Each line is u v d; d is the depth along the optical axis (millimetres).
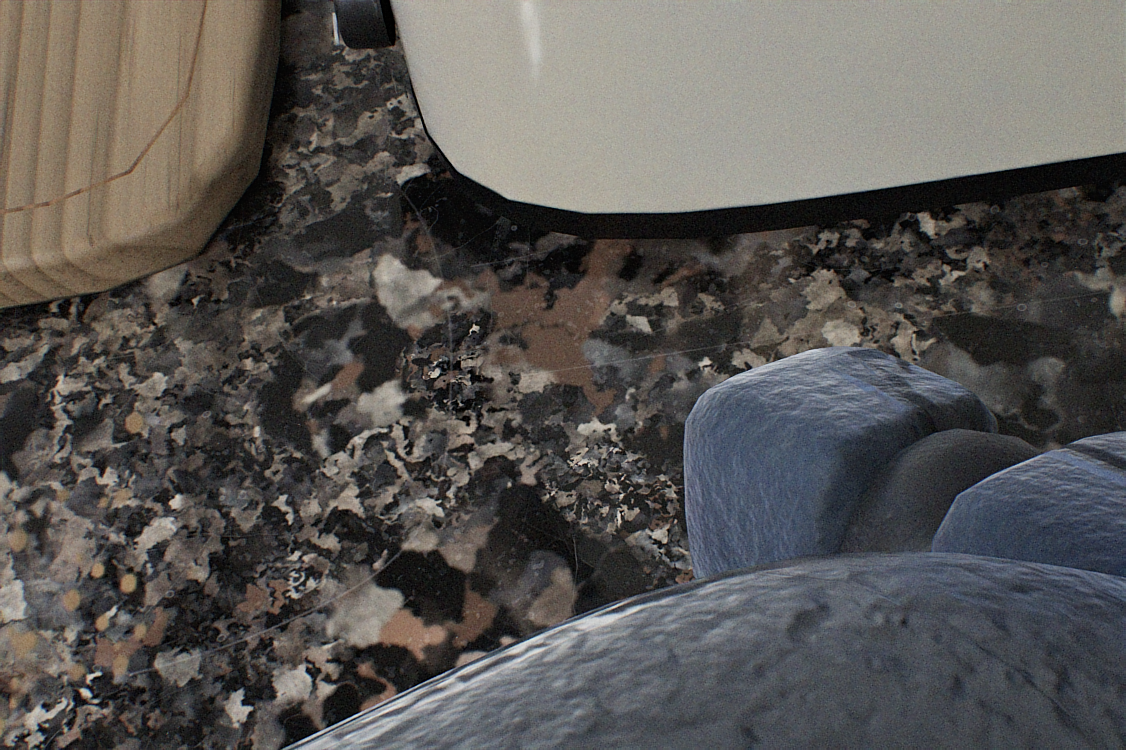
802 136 515
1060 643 72
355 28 543
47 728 509
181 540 528
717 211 534
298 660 509
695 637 70
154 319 559
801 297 539
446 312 550
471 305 550
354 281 557
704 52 494
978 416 151
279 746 500
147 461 540
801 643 70
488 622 508
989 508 135
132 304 563
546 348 541
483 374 540
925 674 69
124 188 557
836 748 67
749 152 519
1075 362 521
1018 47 498
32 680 515
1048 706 70
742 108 508
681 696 68
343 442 535
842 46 494
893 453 147
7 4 592
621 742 66
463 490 525
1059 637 72
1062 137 522
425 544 520
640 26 489
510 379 538
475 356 542
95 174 560
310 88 589
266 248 566
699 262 547
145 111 568
